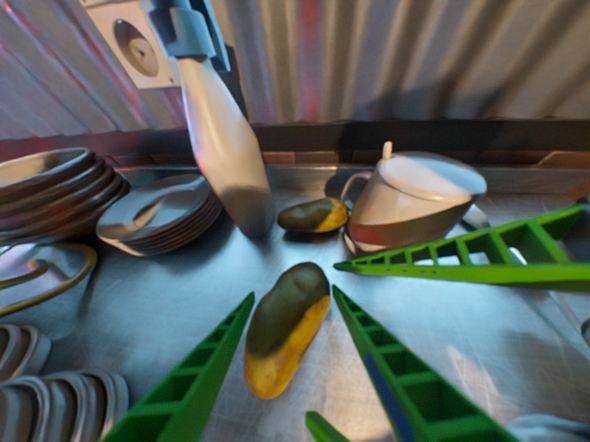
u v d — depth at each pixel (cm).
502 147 21.1
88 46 18.1
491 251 7.0
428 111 18.9
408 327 12.9
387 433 9.1
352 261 11.1
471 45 14.6
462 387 10.3
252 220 18.1
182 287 16.6
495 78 16.1
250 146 14.3
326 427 6.8
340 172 25.1
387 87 17.8
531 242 6.1
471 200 9.0
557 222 5.9
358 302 14.6
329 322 13.5
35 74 19.7
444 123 19.7
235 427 9.7
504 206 22.6
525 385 10.1
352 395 10.4
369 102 19.1
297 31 15.8
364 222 14.5
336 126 21.5
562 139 19.4
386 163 12.2
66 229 18.9
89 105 23.6
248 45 16.7
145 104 21.8
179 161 29.0
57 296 16.5
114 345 13.1
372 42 15.5
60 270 18.9
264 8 14.1
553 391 9.7
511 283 6.4
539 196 23.8
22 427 6.3
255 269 17.6
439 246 8.1
